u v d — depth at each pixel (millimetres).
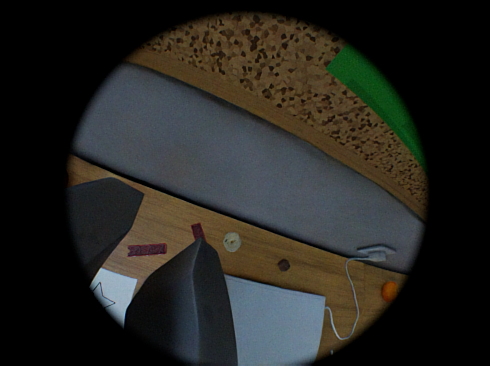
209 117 188
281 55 101
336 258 518
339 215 318
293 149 201
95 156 349
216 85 132
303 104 128
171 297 58
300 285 436
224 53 107
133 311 74
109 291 276
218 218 427
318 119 136
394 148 136
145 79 157
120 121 224
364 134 135
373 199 246
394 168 156
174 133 225
